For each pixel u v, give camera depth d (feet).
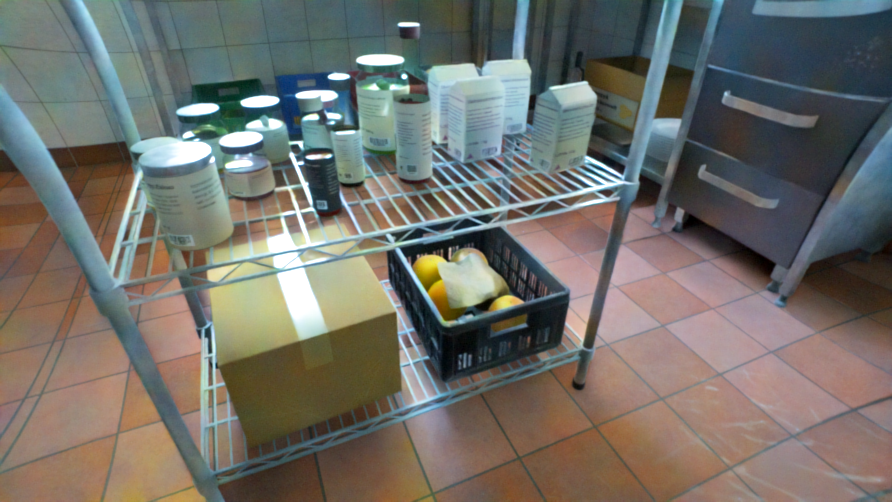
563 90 2.640
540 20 9.217
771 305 4.676
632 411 3.593
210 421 3.466
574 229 5.894
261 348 2.481
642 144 2.595
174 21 6.890
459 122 2.838
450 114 2.912
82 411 3.523
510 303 3.413
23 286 4.796
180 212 1.953
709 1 6.711
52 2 6.378
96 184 6.837
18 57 6.537
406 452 3.275
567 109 2.614
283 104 6.523
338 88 2.316
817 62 3.915
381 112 2.860
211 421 3.466
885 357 4.114
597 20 8.849
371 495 3.019
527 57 7.291
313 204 2.290
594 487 3.080
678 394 3.731
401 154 2.564
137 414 3.503
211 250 2.077
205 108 2.631
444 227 4.045
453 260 3.966
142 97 7.234
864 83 3.697
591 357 3.547
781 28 4.099
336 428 3.431
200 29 7.071
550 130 2.691
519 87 3.236
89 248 1.730
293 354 2.559
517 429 3.440
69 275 4.957
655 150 6.050
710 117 4.915
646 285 4.929
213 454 3.245
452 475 3.138
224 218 2.109
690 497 3.023
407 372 3.878
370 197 6.586
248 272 3.051
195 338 4.192
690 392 3.748
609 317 4.494
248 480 3.088
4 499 3.046
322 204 2.267
